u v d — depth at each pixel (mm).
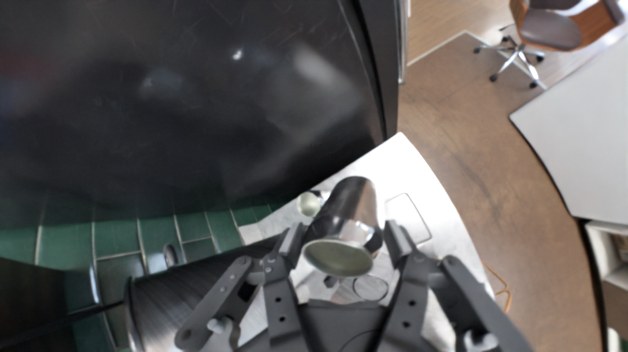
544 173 463
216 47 79
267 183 409
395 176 309
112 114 67
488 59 592
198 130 149
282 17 77
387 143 317
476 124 737
